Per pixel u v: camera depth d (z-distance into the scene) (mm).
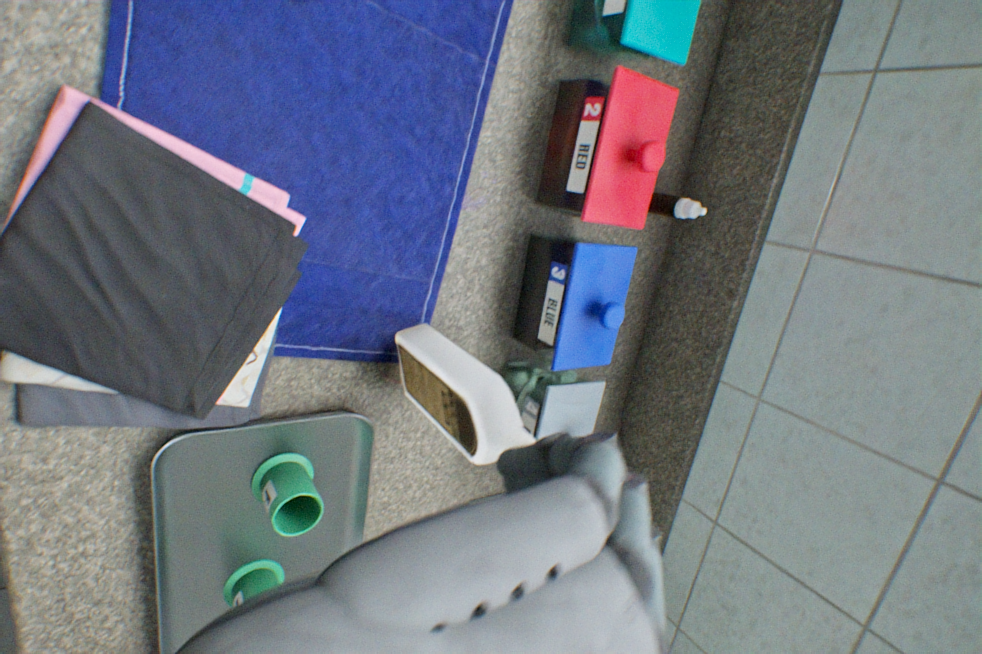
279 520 397
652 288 603
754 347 530
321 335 400
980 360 388
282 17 316
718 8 508
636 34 374
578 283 430
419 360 399
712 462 575
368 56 349
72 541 358
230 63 310
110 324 307
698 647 601
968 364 394
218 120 316
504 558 105
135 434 356
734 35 514
